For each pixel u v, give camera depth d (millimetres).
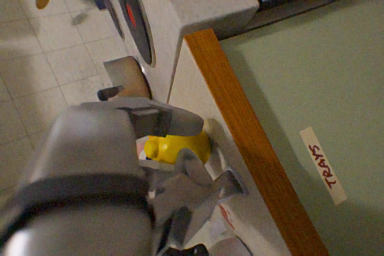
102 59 735
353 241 190
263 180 153
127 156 66
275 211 150
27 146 622
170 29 186
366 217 199
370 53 251
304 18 237
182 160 128
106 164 59
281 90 207
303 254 148
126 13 343
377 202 206
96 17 764
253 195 168
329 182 197
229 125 156
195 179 104
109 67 490
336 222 190
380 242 196
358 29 255
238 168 174
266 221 165
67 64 701
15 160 608
